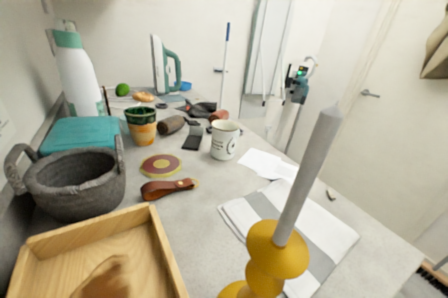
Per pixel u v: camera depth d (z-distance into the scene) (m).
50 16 0.739
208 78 1.301
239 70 1.388
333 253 0.313
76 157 0.354
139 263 0.262
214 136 0.502
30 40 0.497
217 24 1.157
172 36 1.071
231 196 0.412
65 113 0.612
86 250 0.268
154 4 0.962
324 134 0.093
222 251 0.301
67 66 0.459
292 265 0.134
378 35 1.299
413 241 1.305
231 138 0.498
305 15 1.433
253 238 0.149
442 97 1.128
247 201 0.398
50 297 0.218
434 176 1.213
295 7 1.359
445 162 1.161
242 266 0.285
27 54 0.462
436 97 1.149
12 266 0.243
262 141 0.675
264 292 0.156
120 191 0.334
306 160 0.104
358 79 1.449
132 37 0.984
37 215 0.314
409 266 0.320
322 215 0.388
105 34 0.926
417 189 1.296
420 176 1.272
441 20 1.083
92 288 0.229
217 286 0.257
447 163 1.154
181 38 1.098
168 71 0.961
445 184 1.176
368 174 1.548
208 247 0.304
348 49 1.475
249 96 1.538
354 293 0.272
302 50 1.587
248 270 0.169
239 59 1.344
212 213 0.365
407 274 0.307
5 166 0.239
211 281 0.262
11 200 0.266
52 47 0.661
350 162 1.658
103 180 0.289
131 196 0.376
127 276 0.246
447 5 1.029
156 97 0.971
